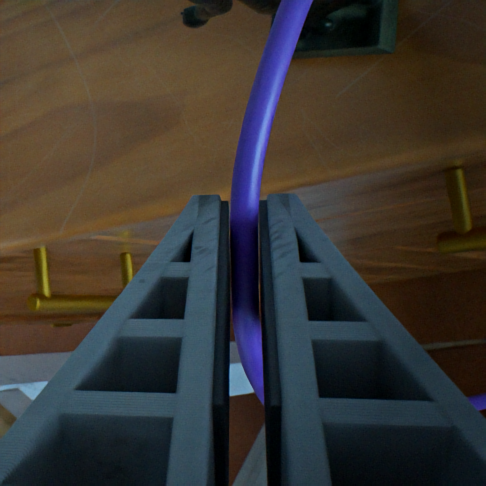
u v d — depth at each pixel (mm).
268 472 95
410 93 337
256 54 377
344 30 339
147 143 406
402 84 339
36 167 444
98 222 420
